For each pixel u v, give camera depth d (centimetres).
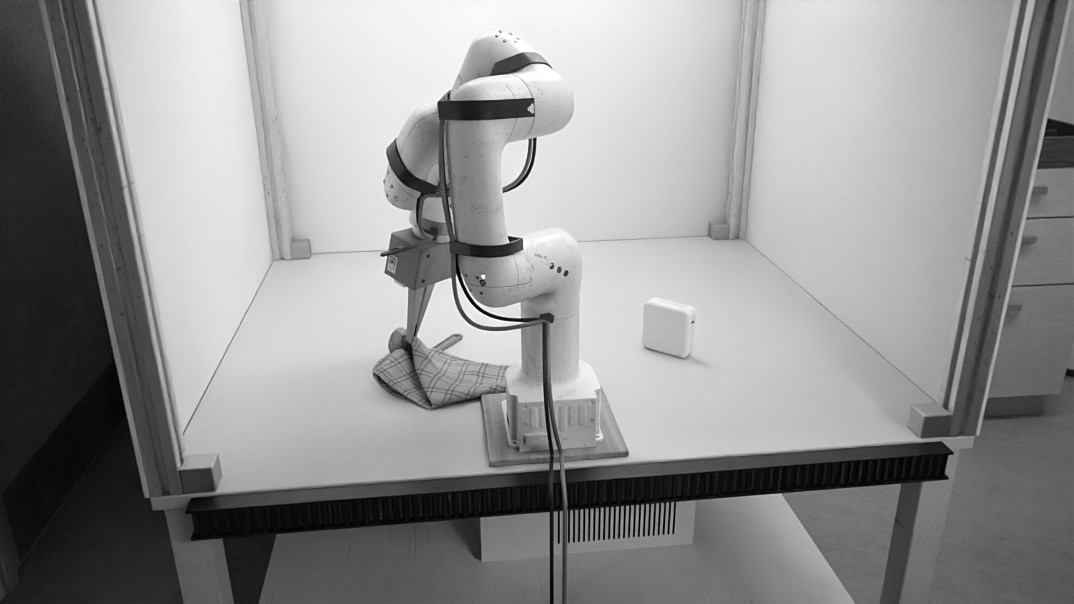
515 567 162.3
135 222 94.4
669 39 185.6
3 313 195.8
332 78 179.9
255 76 174.0
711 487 110.7
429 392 125.9
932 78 122.4
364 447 115.1
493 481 107.8
